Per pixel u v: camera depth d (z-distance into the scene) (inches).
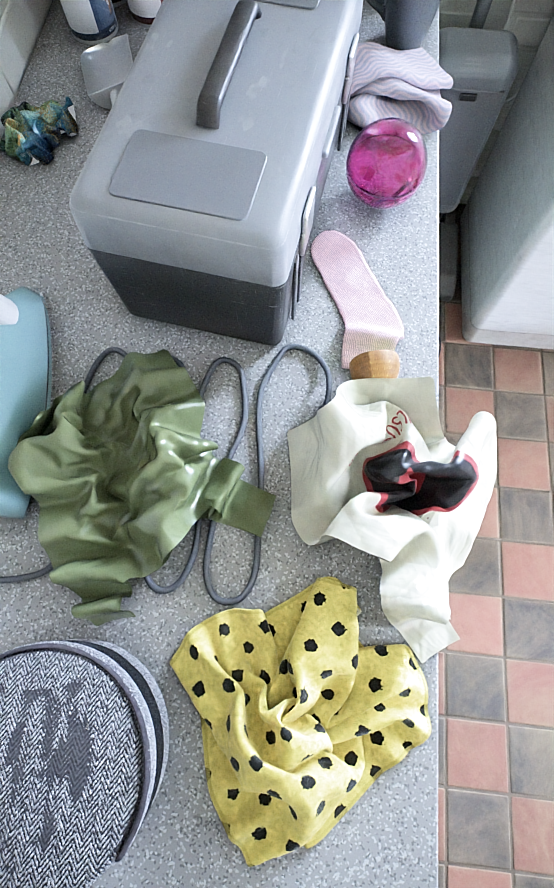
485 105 46.52
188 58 19.19
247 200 16.89
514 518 56.51
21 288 22.10
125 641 19.14
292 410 22.15
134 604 19.57
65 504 19.78
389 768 17.51
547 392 61.44
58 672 15.94
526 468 58.35
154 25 19.87
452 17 49.18
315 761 17.03
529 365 62.61
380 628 19.25
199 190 17.04
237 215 16.69
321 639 18.19
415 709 18.23
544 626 52.83
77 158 26.86
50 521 19.20
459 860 46.37
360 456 20.26
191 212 16.84
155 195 16.98
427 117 27.45
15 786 14.91
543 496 57.29
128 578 18.34
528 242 45.73
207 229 16.73
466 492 18.89
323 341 23.25
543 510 56.78
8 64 27.62
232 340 23.28
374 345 22.36
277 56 19.21
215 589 19.74
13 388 19.98
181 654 18.65
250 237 16.61
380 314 23.53
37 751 15.20
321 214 25.59
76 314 23.77
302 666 17.59
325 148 20.05
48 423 20.25
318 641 18.14
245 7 19.00
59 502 19.82
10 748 15.23
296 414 22.09
